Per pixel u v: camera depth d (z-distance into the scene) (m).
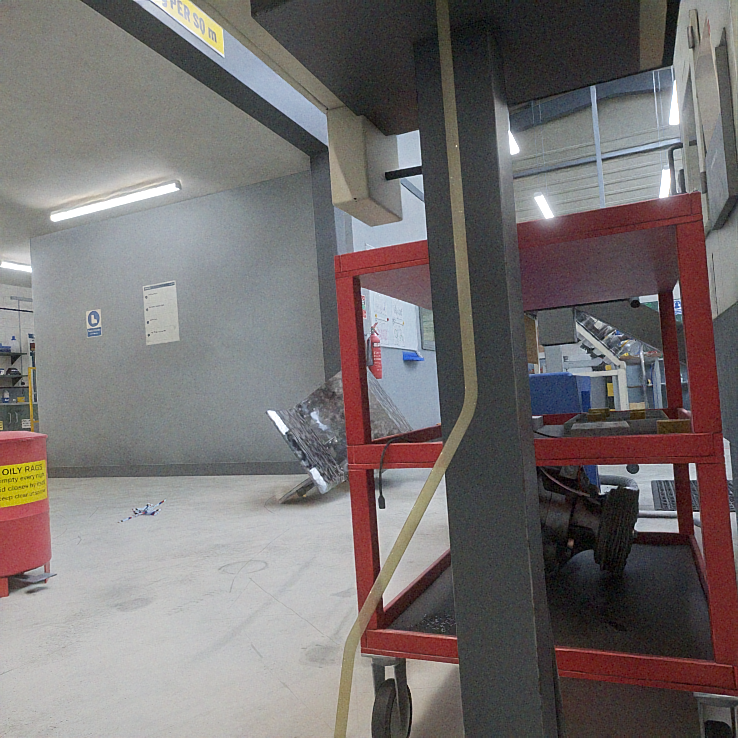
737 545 2.222
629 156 11.227
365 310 5.271
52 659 1.612
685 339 0.869
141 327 6.098
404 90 0.739
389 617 1.160
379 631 1.052
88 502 4.519
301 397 5.349
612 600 1.201
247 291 5.586
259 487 4.683
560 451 0.931
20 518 2.268
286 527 3.108
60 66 3.504
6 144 4.438
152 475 6.012
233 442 5.639
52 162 4.805
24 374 9.095
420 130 0.636
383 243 5.797
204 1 0.588
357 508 1.069
